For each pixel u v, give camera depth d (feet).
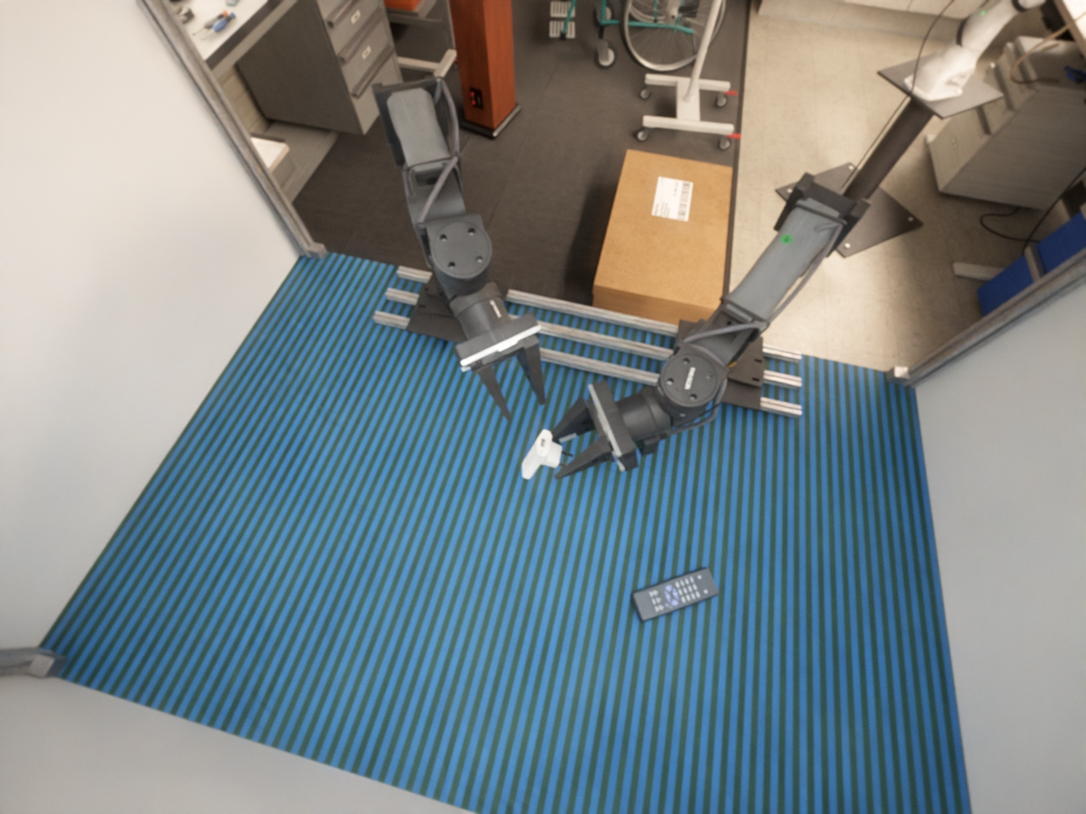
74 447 2.324
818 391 3.172
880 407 3.126
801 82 9.259
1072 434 2.104
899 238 7.325
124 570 2.549
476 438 2.954
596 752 2.228
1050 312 2.347
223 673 2.339
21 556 2.204
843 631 2.495
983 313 6.544
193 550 2.605
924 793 2.186
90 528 2.497
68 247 2.103
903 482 2.888
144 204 2.385
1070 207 7.657
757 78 9.287
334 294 3.454
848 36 10.116
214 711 2.266
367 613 2.480
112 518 2.606
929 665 2.431
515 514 2.740
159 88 2.327
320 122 7.026
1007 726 2.089
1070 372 2.178
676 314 6.183
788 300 1.711
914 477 2.904
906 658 2.443
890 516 2.788
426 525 2.698
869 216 7.479
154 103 2.320
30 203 1.935
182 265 2.669
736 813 2.136
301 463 2.851
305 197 7.428
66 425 2.265
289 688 2.317
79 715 1.986
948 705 2.351
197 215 2.689
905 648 2.464
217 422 2.962
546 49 9.590
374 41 6.769
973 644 2.342
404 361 3.203
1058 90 6.202
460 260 1.452
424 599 2.518
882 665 2.425
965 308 6.707
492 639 2.438
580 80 9.107
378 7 6.688
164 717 2.203
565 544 2.668
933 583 2.618
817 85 9.224
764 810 2.144
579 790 2.161
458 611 2.495
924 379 3.090
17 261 1.937
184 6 4.518
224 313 3.038
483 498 2.779
